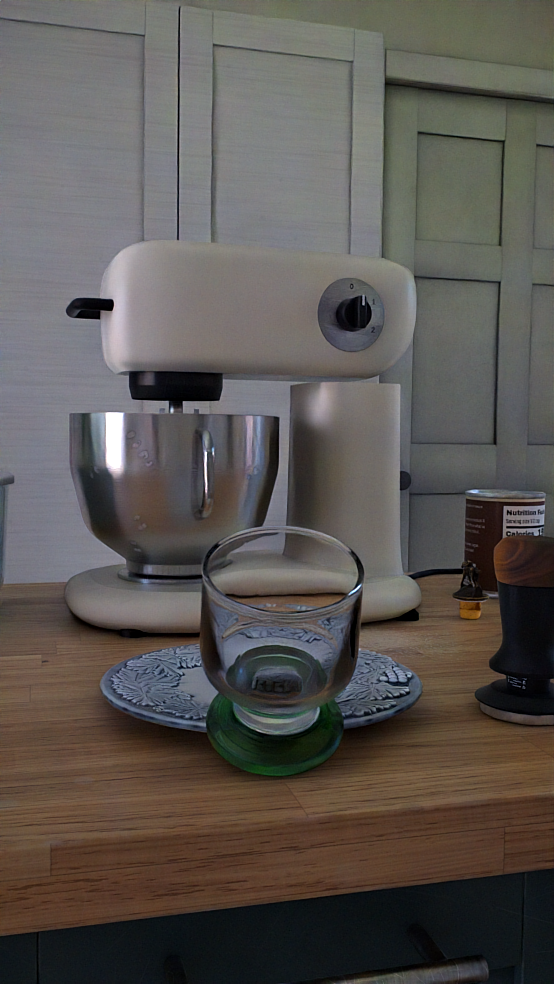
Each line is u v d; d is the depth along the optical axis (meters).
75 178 1.884
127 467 0.784
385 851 0.428
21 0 1.829
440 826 0.435
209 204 1.950
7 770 0.469
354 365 0.870
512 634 0.568
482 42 2.482
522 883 0.495
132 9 1.884
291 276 0.841
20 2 1.828
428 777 0.467
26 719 0.552
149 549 0.815
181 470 0.781
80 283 1.900
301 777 0.465
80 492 0.832
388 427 0.892
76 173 1.884
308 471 0.894
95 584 0.829
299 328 0.846
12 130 1.847
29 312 1.878
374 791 0.448
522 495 0.969
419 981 0.433
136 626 0.770
